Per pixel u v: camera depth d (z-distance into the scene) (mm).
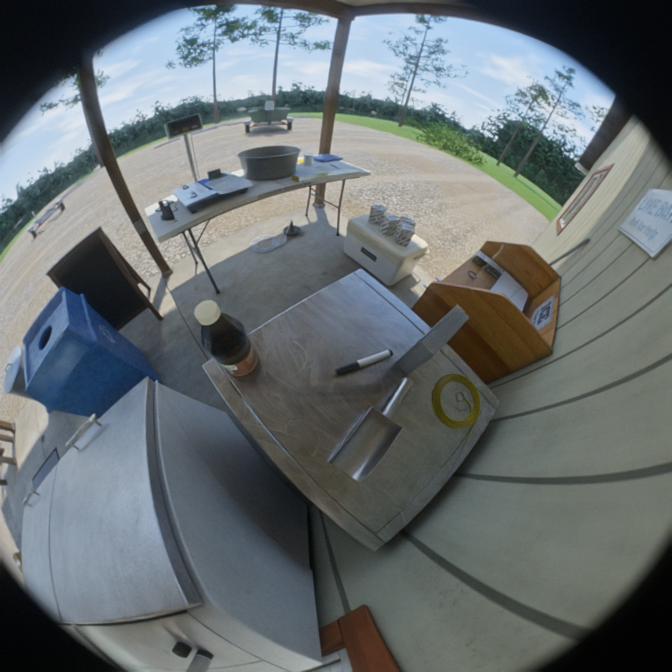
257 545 324
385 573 269
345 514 345
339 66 630
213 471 467
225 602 123
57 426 879
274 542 388
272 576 250
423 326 543
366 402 446
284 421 412
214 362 445
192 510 265
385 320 536
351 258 1887
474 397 470
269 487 751
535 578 73
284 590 226
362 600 216
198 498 313
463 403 465
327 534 598
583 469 145
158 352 1326
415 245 1523
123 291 1071
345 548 449
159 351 1330
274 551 347
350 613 181
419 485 379
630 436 90
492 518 233
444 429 435
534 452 278
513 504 222
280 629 117
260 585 203
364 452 398
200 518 264
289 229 1956
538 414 350
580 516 94
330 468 383
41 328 459
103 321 867
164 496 244
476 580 136
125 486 230
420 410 449
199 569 154
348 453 395
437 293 712
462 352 780
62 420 920
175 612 85
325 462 387
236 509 399
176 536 188
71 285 726
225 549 238
